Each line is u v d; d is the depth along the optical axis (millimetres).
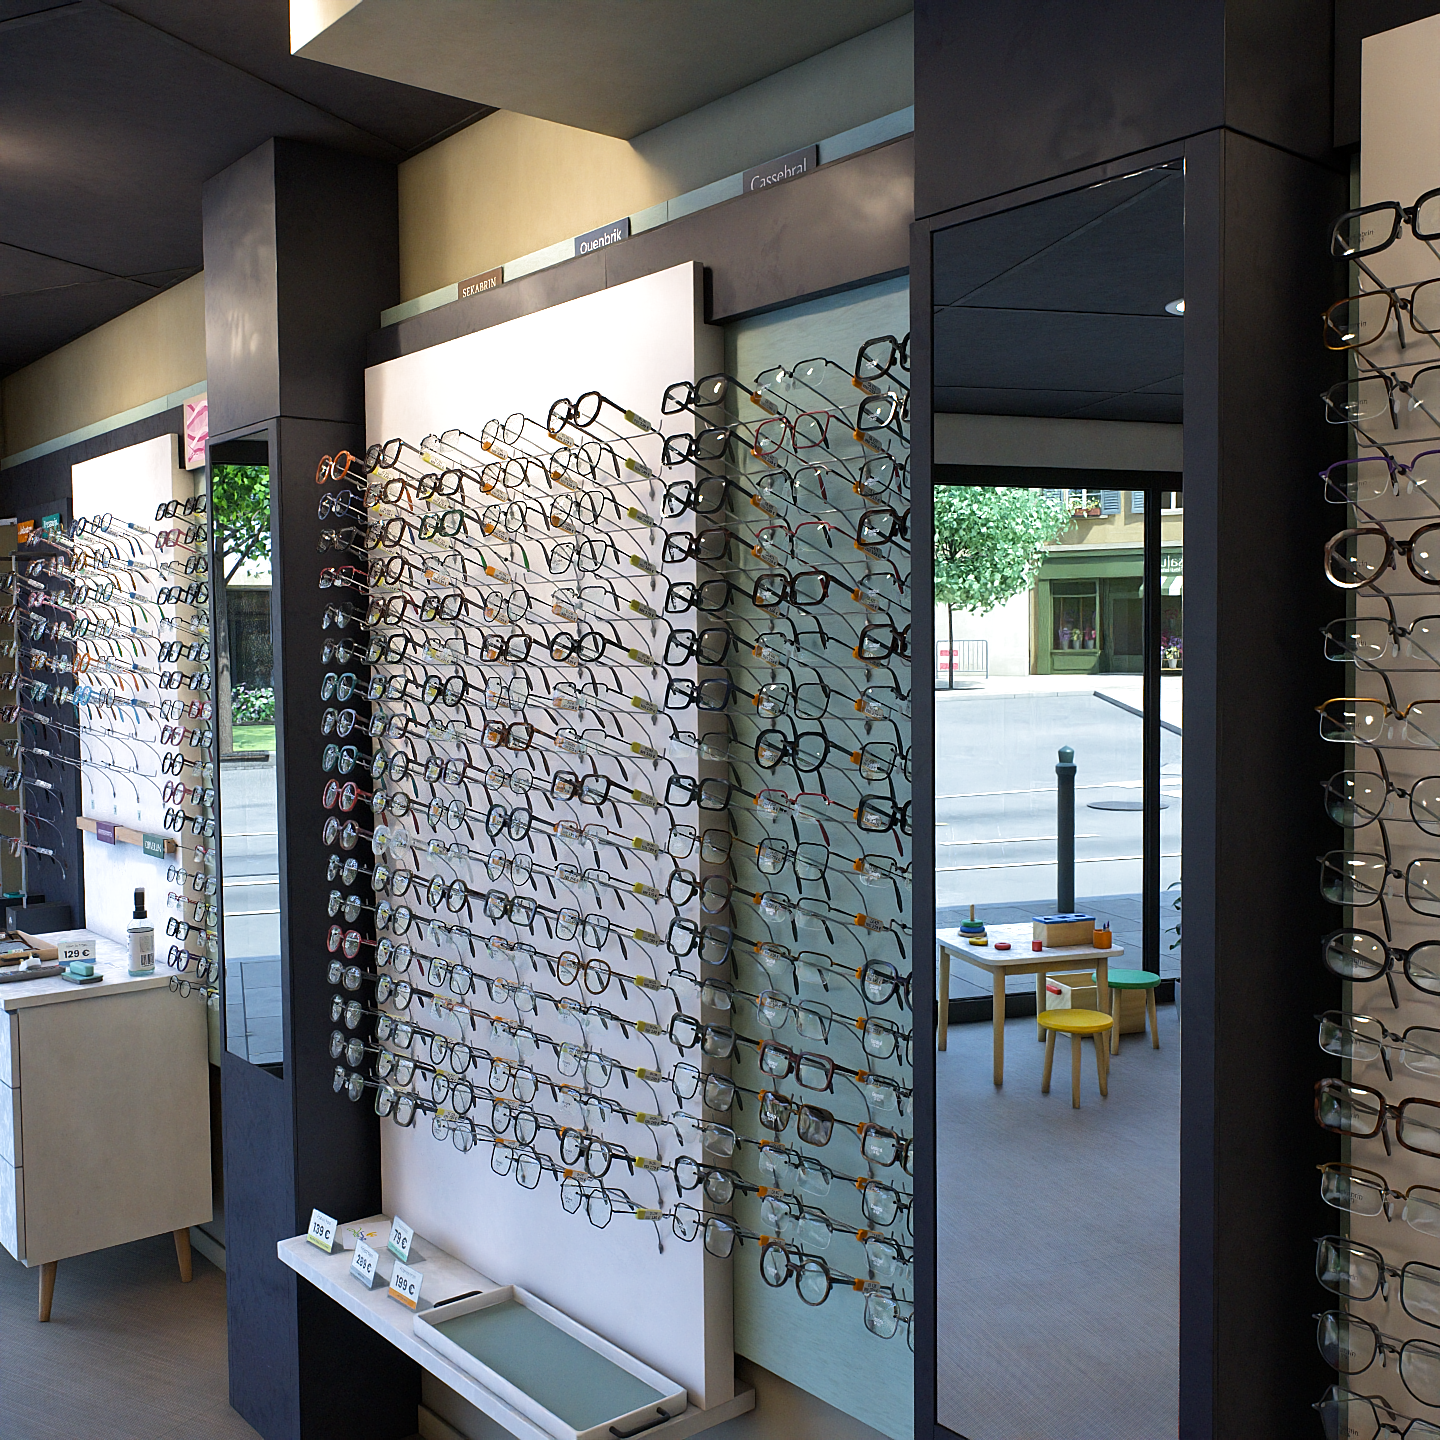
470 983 2320
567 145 2437
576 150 2418
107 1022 3542
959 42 1472
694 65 2014
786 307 1981
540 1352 2285
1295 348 1336
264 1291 2935
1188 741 1295
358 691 2662
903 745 1847
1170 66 1292
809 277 1902
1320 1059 1401
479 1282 2558
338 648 2628
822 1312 2000
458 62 1996
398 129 2694
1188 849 1299
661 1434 2074
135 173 2926
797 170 1948
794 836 1979
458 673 2574
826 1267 1804
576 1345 2307
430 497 2343
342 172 2806
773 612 1928
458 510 2297
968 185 1470
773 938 2049
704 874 2087
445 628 2603
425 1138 2730
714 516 2079
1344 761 1413
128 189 3026
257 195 2783
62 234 3345
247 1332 3012
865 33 1914
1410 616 1300
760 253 1972
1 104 2553
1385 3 1322
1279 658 1334
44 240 3392
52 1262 3515
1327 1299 1423
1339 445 1390
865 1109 1923
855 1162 1941
